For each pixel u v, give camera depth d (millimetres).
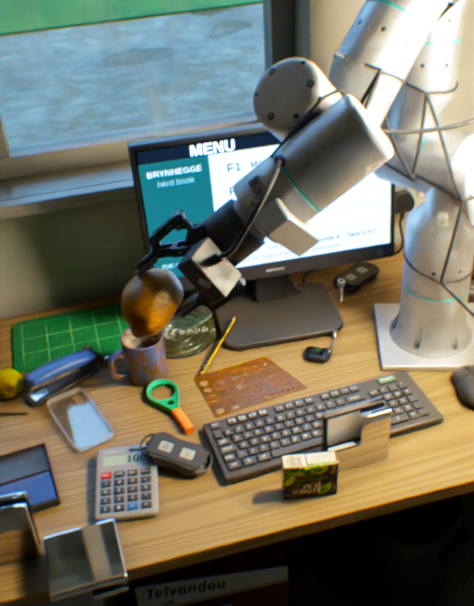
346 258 1587
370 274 1736
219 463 1301
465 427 1361
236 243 926
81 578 1107
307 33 1574
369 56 1079
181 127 1723
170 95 4866
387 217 1556
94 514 1231
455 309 1464
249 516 1227
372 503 1235
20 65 5503
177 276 1536
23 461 1344
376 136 945
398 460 1307
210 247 968
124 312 1047
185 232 1492
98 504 1244
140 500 1247
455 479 1267
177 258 1516
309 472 1216
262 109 1020
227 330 1588
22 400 1478
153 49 5650
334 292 1718
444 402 1415
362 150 951
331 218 1534
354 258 1590
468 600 1913
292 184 972
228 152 1429
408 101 1302
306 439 1330
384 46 1078
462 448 1321
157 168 1419
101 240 1686
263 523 1214
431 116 1317
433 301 1449
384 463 1303
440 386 1451
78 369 1505
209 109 4641
